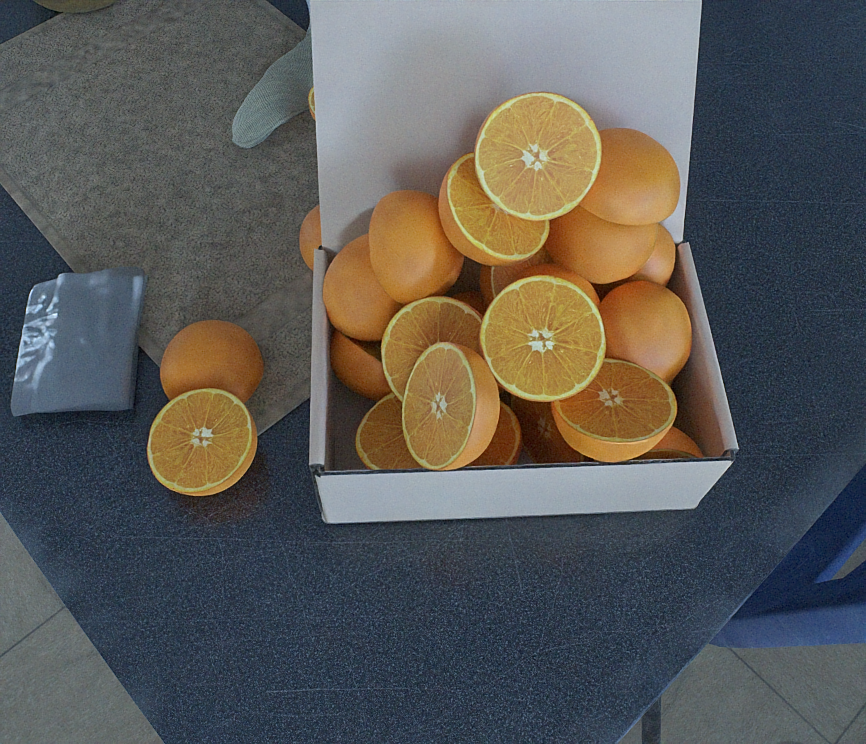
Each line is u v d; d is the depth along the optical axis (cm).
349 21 51.0
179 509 55.9
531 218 49.2
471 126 53.7
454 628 52.5
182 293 63.9
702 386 53.4
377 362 53.7
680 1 51.7
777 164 72.4
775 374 62.0
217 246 66.1
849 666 123.1
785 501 57.0
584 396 49.5
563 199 48.9
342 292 52.5
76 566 53.8
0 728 116.3
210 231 66.9
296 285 64.5
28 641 122.4
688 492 53.8
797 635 60.7
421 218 50.3
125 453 57.7
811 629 58.6
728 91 76.7
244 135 69.9
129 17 79.5
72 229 66.7
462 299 56.8
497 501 53.3
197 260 65.4
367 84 52.4
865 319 64.6
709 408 52.3
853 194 70.9
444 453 47.0
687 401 56.2
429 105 53.1
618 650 52.0
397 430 52.7
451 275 52.0
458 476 49.3
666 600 53.6
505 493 52.1
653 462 49.4
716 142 73.4
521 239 50.2
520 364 47.8
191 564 54.1
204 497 56.3
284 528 55.4
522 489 51.7
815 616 57.4
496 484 50.7
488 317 48.1
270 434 58.7
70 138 71.6
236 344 58.6
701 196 70.3
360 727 49.5
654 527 56.0
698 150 72.9
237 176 69.7
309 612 52.7
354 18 51.0
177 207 68.0
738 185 71.0
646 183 49.0
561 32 52.0
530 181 48.5
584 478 50.6
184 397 56.2
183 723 49.3
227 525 55.4
